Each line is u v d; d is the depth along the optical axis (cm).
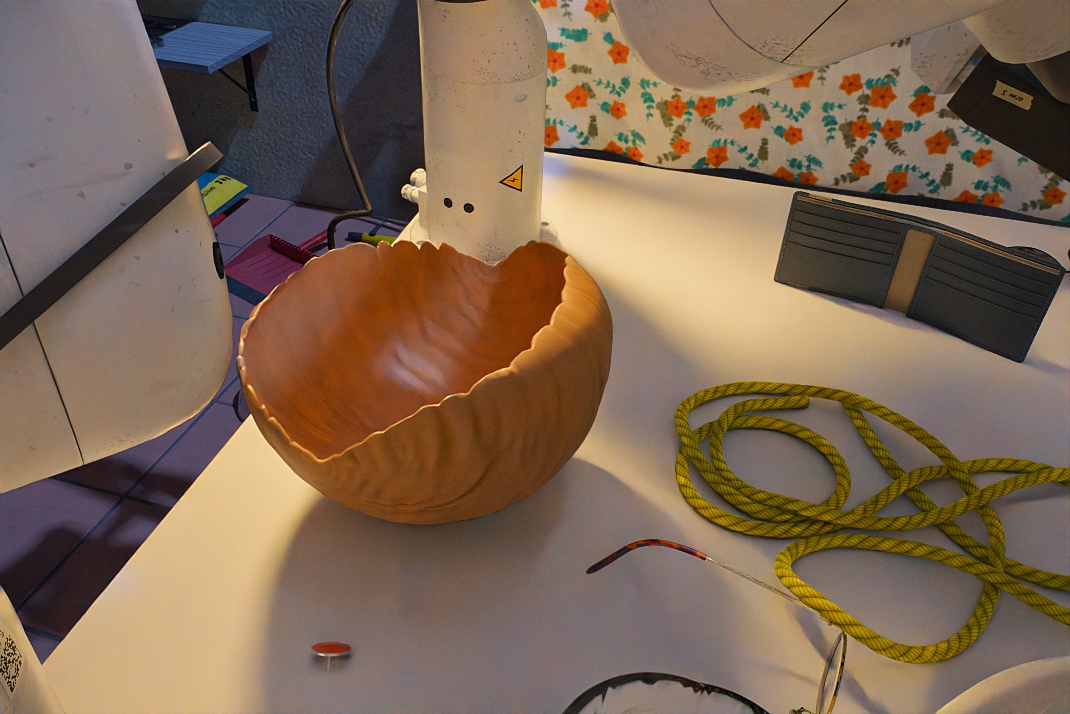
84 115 16.2
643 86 86.1
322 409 52.4
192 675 41.5
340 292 54.4
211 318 18.8
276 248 241.0
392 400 55.7
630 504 51.5
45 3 15.8
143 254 16.9
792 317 68.1
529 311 55.5
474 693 41.3
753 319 67.7
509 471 41.8
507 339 56.3
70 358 16.6
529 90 64.2
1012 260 61.6
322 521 49.5
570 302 44.7
